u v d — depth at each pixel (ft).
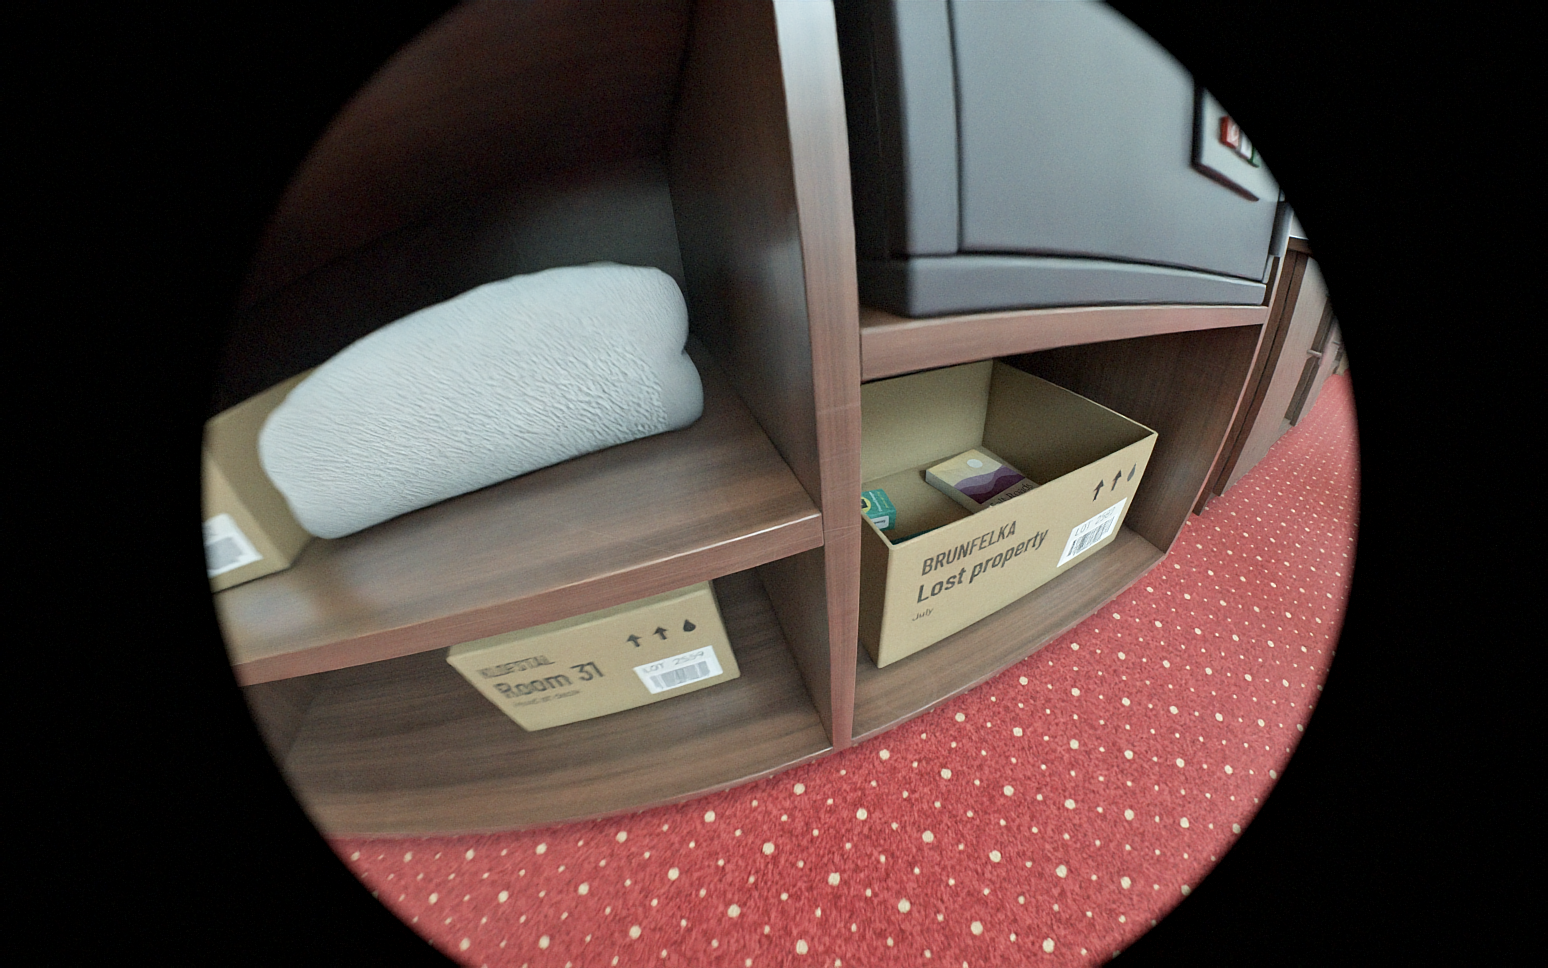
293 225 0.534
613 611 0.958
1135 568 1.340
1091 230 0.434
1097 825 0.868
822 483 0.501
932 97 0.297
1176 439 1.223
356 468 0.521
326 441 0.478
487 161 0.792
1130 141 0.369
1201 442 1.115
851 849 1.001
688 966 0.714
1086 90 0.317
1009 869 0.845
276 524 0.517
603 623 0.940
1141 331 0.562
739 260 0.583
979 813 1.021
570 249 1.295
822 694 0.934
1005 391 1.946
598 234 1.302
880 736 1.327
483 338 0.544
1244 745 0.856
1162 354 1.190
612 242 1.336
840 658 0.741
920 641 1.214
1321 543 1.431
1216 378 0.996
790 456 0.612
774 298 0.471
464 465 0.615
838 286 0.377
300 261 0.767
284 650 0.351
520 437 0.635
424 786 0.873
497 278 1.247
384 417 0.512
